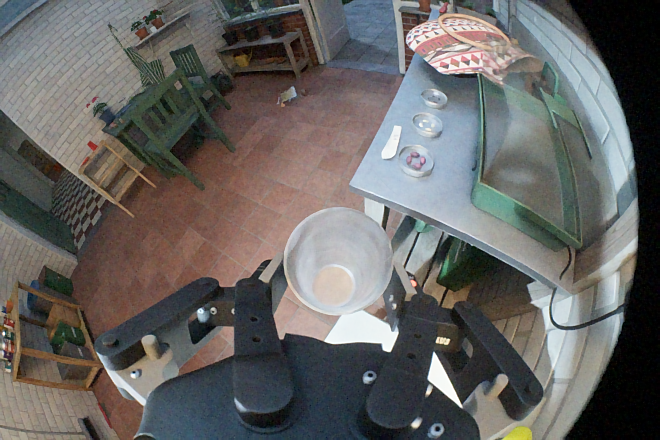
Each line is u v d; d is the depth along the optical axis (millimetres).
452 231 291
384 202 365
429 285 770
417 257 847
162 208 1961
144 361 56
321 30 1916
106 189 2155
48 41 1010
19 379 650
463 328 55
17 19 552
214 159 2012
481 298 604
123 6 1375
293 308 1144
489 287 574
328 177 1466
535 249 190
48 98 1324
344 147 1539
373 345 57
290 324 1106
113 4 1284
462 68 324
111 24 1415
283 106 2042
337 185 1413
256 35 2097
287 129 1853
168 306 76
